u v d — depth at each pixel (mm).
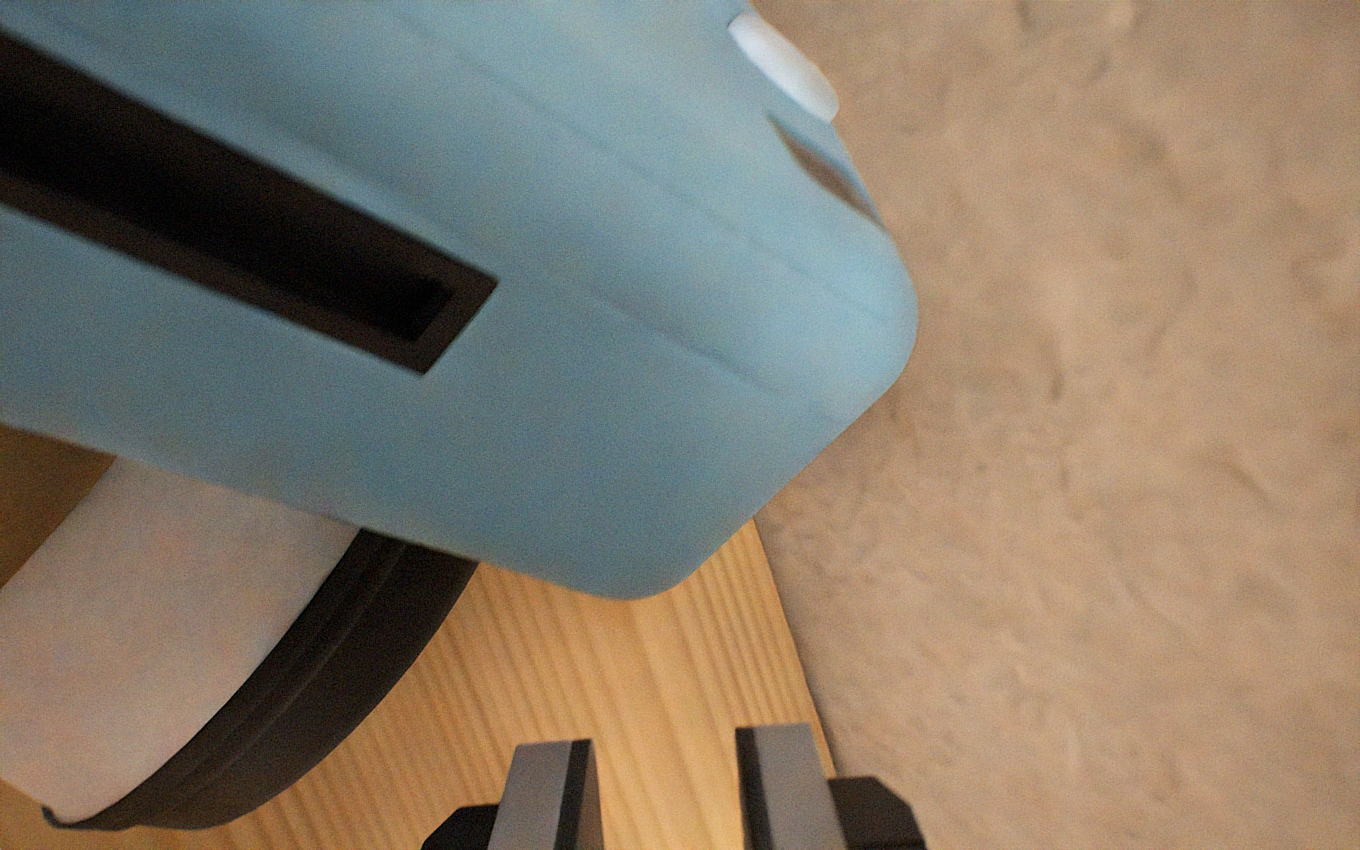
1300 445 154
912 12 168
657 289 77
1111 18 149
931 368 191
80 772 109
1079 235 163
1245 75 141
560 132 69
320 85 62
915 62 170
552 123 68
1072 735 203
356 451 80
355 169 65
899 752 239
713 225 77
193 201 68
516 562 94
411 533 89
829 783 100
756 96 100
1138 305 161
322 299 72
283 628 105
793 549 236
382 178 66
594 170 71
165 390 72
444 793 189
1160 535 174
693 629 224
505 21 67
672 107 77
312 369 74
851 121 183
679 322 80
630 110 73
